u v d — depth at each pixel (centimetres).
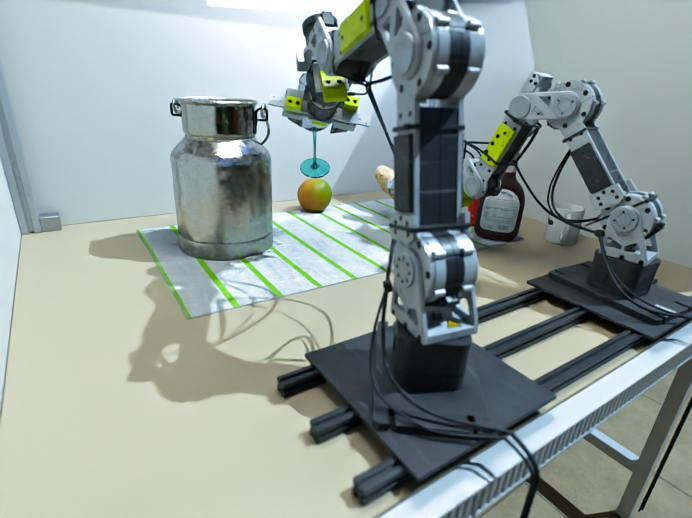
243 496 40.0
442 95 44.8
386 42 46.4
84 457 43.0
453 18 41.5
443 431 43.9
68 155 100.5
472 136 146.9
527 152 130.7
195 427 47.4
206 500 39.4
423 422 45.0
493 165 88.5
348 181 148.0
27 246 91.7
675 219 101.6
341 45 57.4
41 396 50.6
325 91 67.0
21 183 95.0
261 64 117.7
